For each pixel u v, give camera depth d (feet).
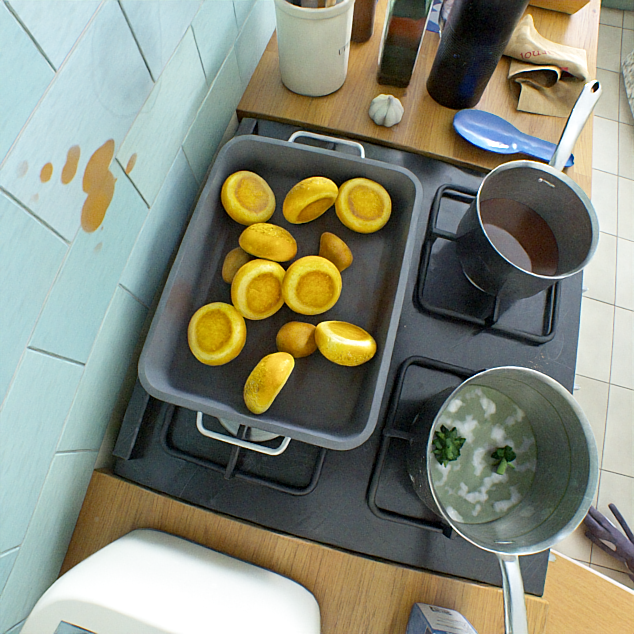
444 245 1.911
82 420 1.428
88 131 1.063
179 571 1.199
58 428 1.286
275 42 2.240
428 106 2.105
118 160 1.244
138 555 1.214
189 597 1.064
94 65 1.003
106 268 1.354
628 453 4.422
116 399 1.662
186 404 1.366
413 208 1.569
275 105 2.101
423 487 1.296
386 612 1.456
